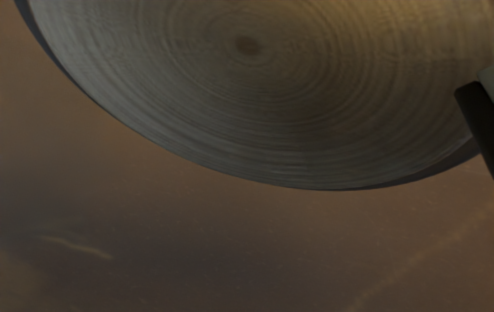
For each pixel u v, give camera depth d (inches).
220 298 13.09
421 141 7.87
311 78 7.57
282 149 8.28
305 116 7.89
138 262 12.99
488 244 11.03
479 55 7.16
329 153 8.18
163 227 12.32
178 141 8.60
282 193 11.31
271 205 11.50
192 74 7.87
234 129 8.23
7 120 11.63
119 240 12.75
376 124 7.80
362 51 7.29
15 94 11.27
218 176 11.38
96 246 12.97
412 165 8.12
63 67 8.64
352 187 8.53
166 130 8.53
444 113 7.60
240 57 7.59
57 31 8.05
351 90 7.58
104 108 8.61
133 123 8.61
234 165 8.64
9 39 10.67
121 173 11.79
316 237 11.70
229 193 11.54
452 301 11.90
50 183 12.27
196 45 7.63
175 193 11.80
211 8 7.33
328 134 8.00
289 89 7.71
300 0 7.09
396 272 11.78
